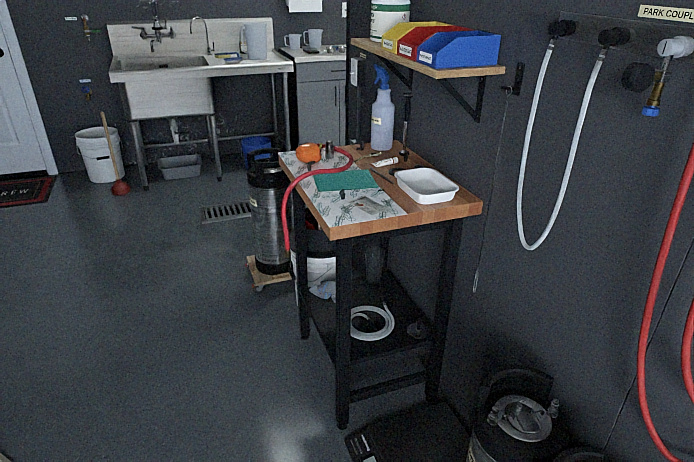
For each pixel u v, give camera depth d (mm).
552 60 1122
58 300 2464
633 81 795
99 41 3593
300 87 3770
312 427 1808
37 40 3457
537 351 1346
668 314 948
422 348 2073
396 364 2097
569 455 1008
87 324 2304
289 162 1737
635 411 1061
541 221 1245
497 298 1487
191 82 3367
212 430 1792
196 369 2058
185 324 2312
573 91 1079
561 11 1070
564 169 1142
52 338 2217
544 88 1160
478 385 1680
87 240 2992
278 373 2043
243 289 2563
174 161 3977
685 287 905
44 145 3773
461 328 1727
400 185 1536
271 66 3456
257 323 2324
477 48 1253
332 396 1938
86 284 2587
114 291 2535
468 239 1588
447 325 1732
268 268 2510
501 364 1525
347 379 1679
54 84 3620
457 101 1378
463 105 1390
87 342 2196
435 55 1225
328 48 3792
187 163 4017
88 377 2013
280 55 3749
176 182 3786
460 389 1809
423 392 1962
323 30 4127
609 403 1128
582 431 1229
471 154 1492
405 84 1776
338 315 1536
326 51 3901
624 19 930
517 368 1224
